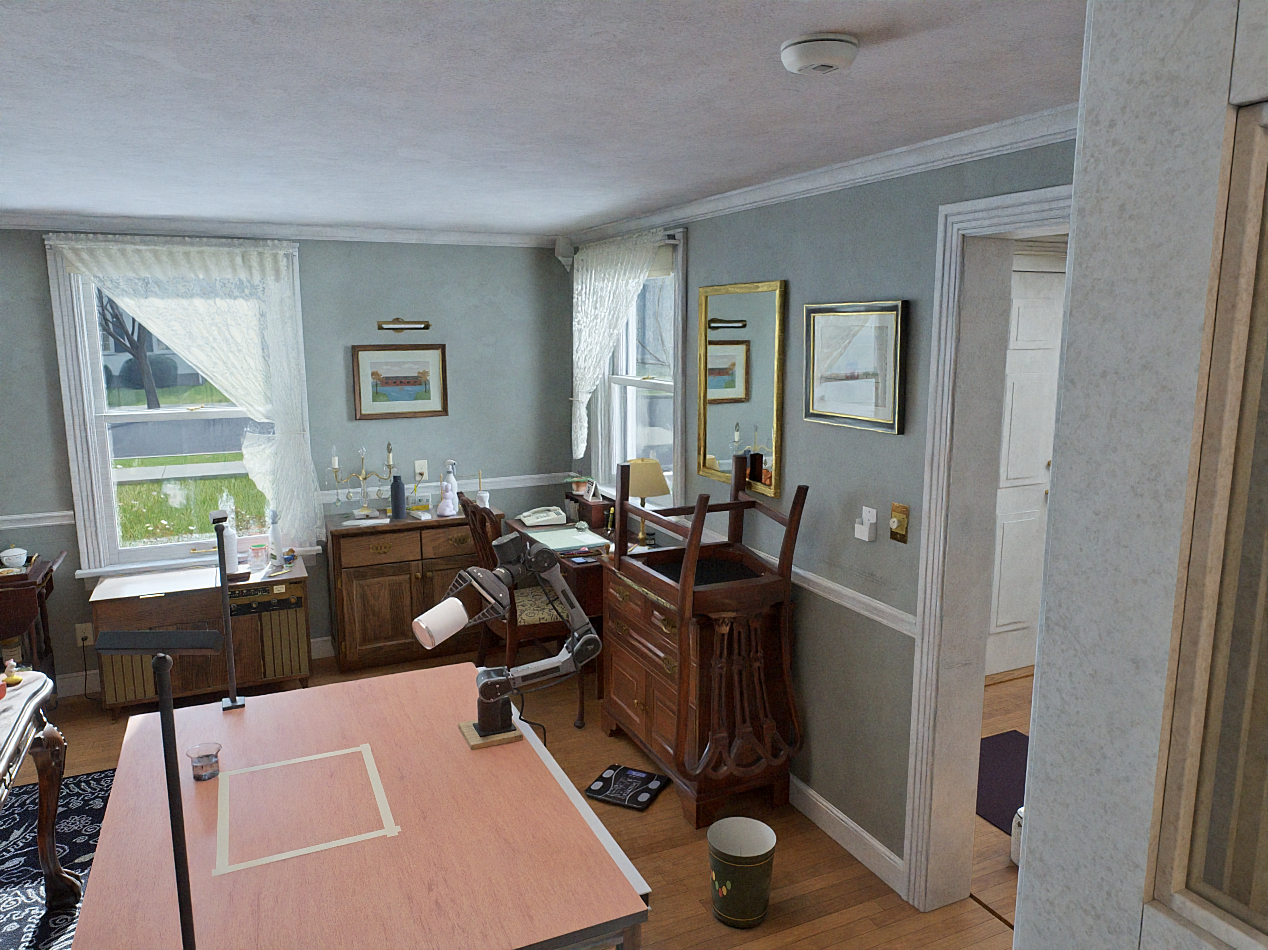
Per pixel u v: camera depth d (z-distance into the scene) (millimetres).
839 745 3066
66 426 4145
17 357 4043
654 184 3148
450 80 1793
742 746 3034
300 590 4258
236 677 4191
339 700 2561
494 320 4950
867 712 2914
